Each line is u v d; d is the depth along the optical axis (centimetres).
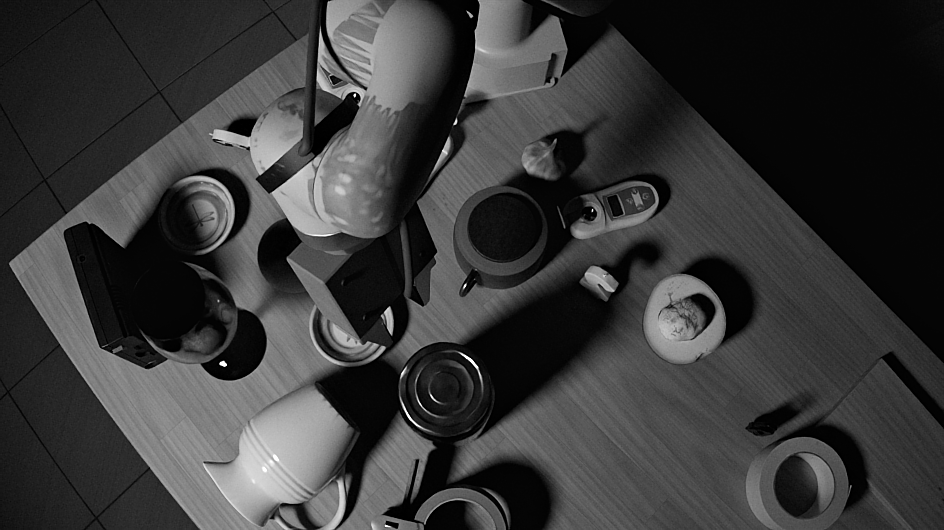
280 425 73.3
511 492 88.1
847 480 97.0
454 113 54.8
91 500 132.2
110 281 68.8
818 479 100.4
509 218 92.5
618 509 91.5
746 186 112.3
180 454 76.4
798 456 100.7
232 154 89.7
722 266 106.9
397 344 89.5
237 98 92.1
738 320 105.0
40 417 133.3
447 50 52.0
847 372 107.5
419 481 85.0
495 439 89.6
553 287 98.3
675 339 95.3
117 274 71.0
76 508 130.3
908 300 213.9
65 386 137.5
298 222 53.9
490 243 90.7
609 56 112.1
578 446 92.6
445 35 51.8
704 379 100.7
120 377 76.5
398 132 50.2
